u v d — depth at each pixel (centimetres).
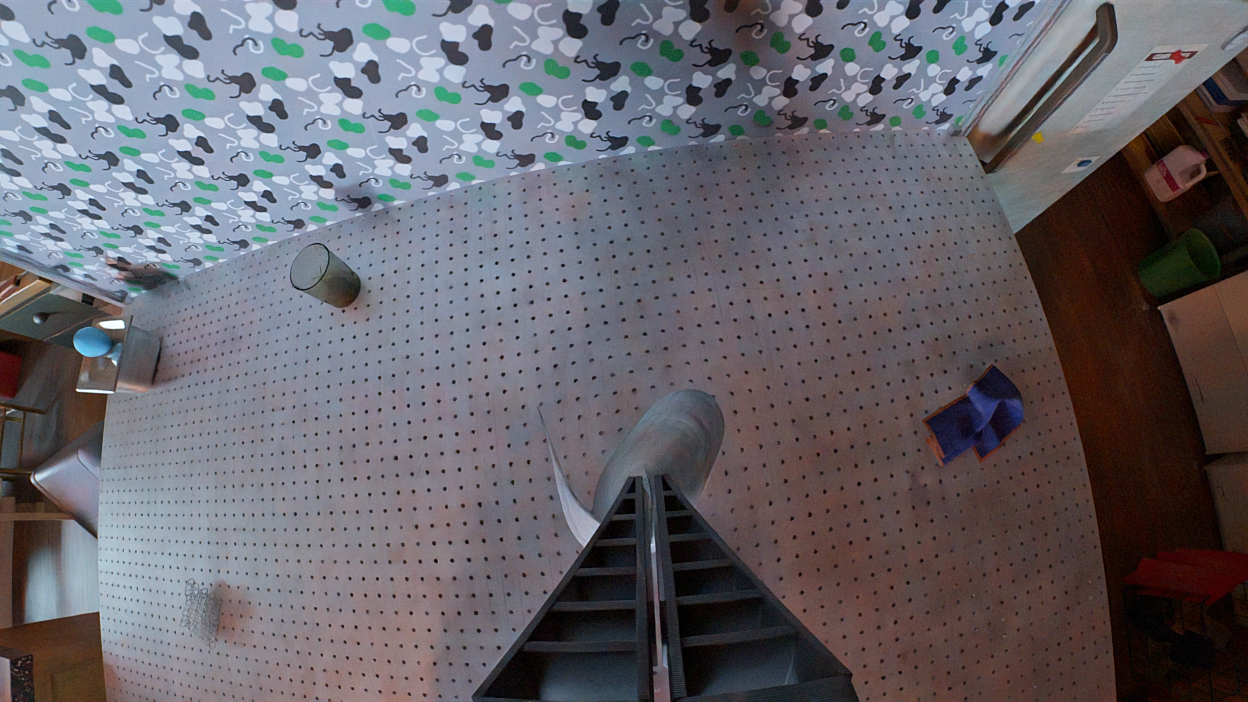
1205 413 110.9
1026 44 45.4
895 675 47.1
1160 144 134.5
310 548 59.1
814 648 5.8
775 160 68.1
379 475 61.1
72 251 57.4
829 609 50.8
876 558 51.7
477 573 56.4
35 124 33.7
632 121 63.7
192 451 65.5
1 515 119.6
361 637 55.0
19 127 32.8
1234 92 94.8
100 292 70.8
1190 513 109.1
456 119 57.7
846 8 44.8
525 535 57.2
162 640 56.5
